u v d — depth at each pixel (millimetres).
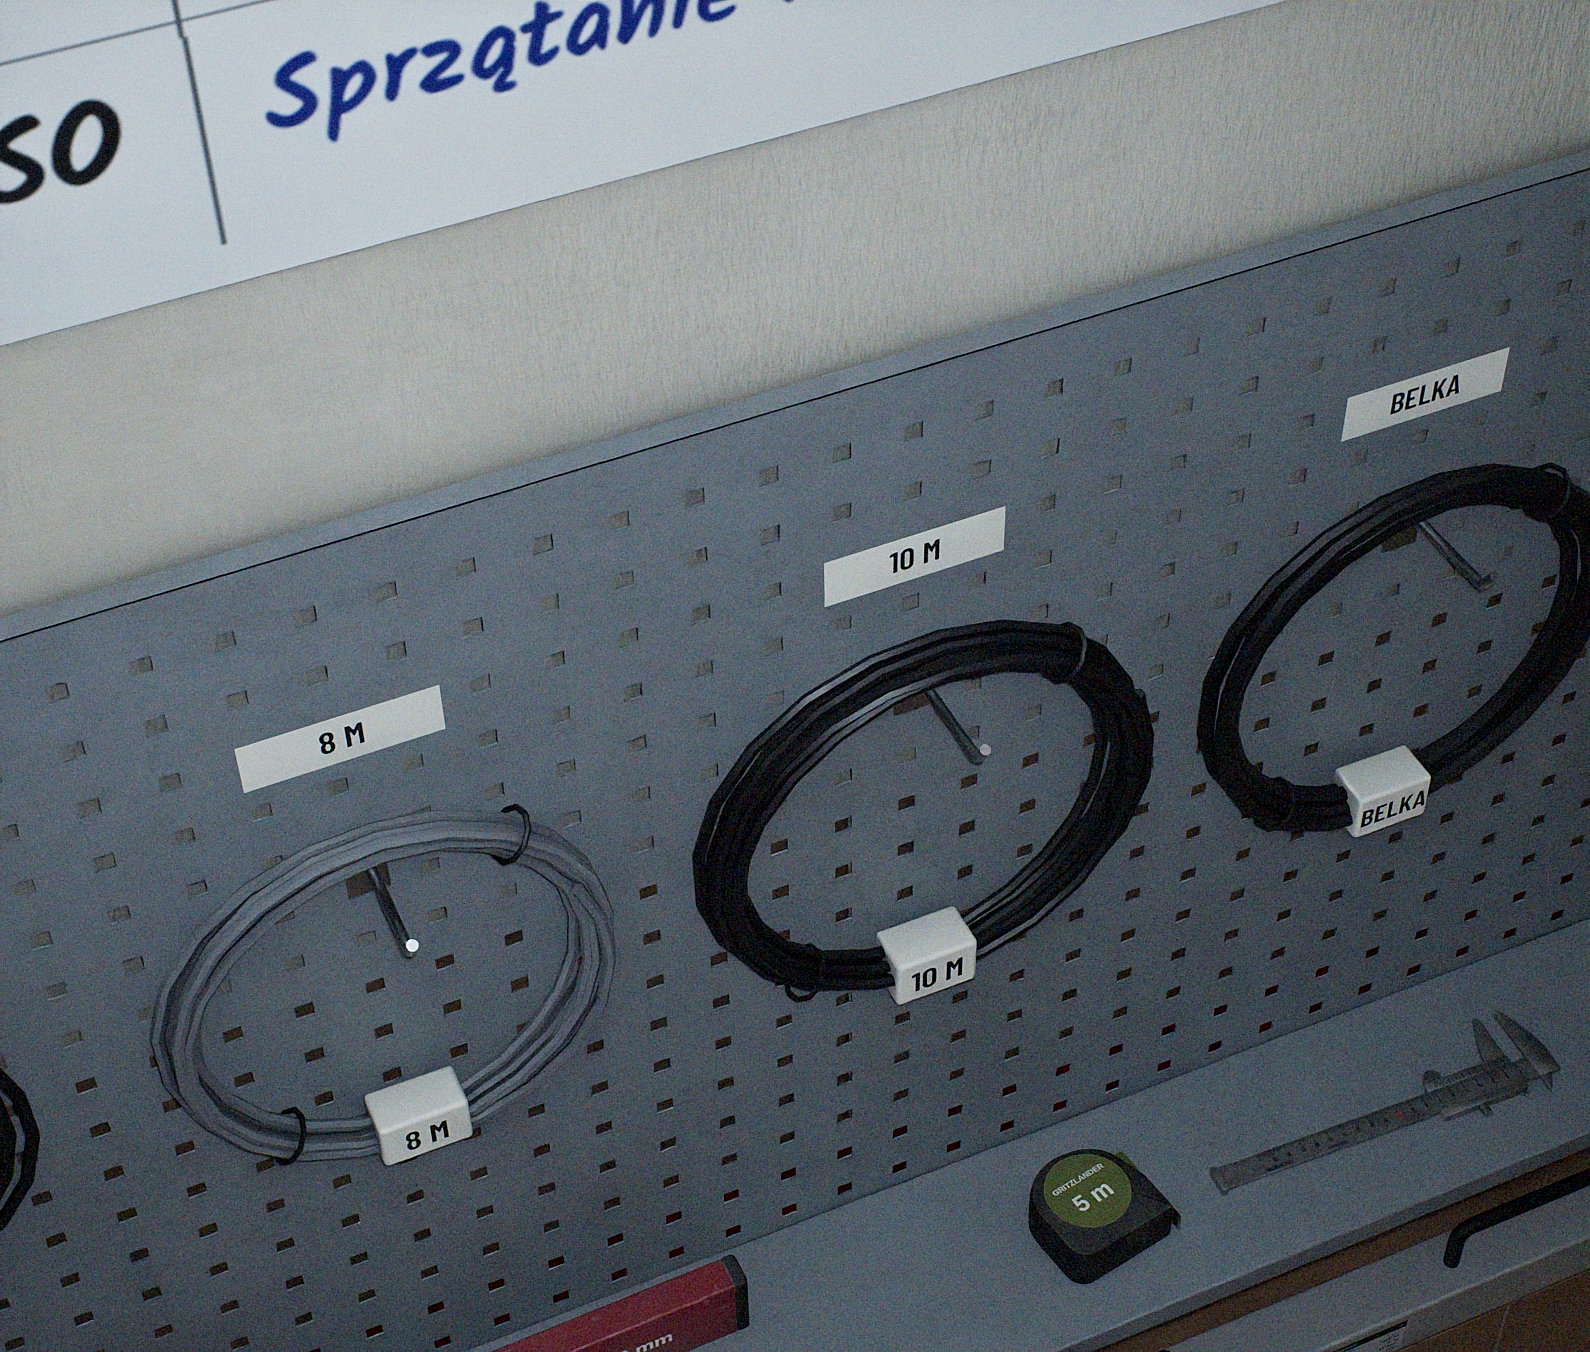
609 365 1306
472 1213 1658
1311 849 1775
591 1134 1656
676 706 1445
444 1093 1527
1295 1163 1827
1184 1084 1878
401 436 1282
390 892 1447
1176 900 1749
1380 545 1600
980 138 1309
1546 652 1691
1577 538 1675
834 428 1362
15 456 1202
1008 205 1344
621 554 1358
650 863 1517
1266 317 1438
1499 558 1692
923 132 1293
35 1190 1484
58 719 1279
